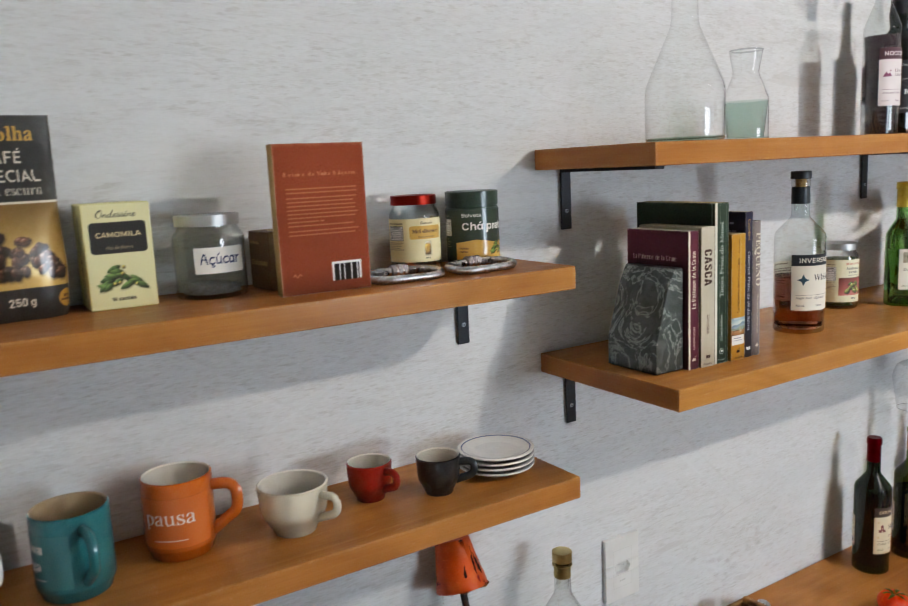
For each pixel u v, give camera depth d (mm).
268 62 1051
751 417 1663
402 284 1001
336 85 1104
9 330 809
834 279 1585
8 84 899
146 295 926
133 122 972
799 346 1305
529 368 1338
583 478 1431
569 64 1313
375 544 982
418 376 1226
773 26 1566
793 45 1604
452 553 1228
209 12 1005
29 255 854
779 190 1631
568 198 1334
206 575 915
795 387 1732
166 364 1025
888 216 1847
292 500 971
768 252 1634
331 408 1154
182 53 994
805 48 1625
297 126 1081
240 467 1092
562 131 1320
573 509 1426
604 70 1353
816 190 1695
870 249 1824
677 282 1169
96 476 995
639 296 1204
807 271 1372
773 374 1198
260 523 1045
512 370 1320
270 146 912
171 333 825
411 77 1164
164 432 1033
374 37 1126
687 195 1492
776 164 1617
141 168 983
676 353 1184
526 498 1101
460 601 1315
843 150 1295
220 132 1028
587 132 1349
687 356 1190
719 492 1635
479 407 1293
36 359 762
